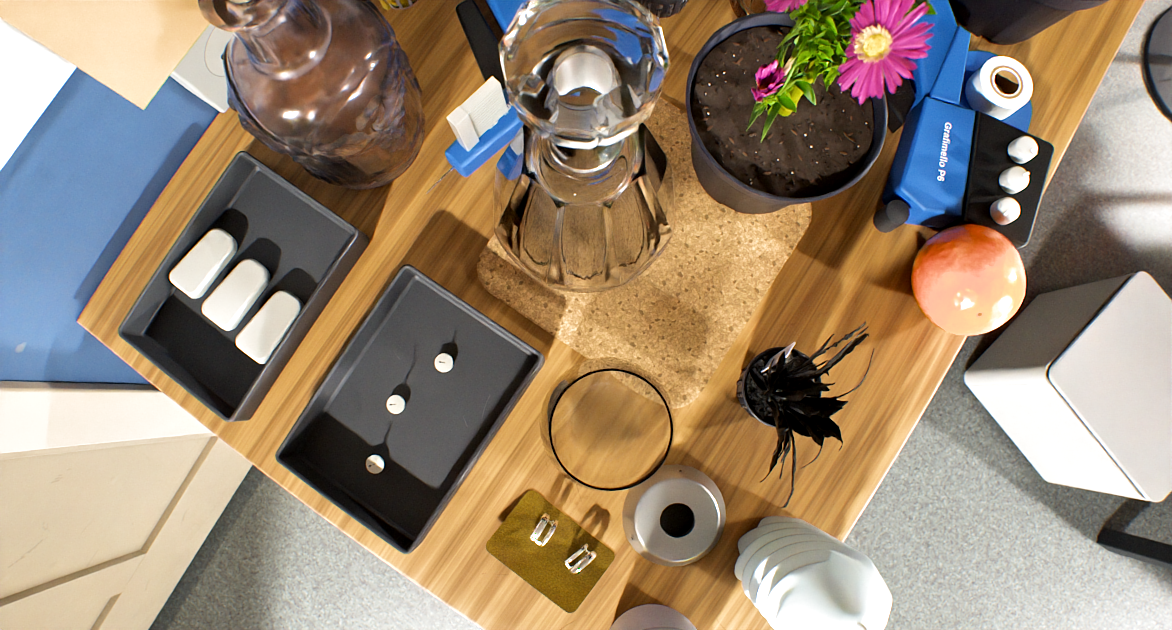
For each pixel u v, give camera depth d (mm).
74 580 945
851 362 509
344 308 510
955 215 480
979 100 506
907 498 1385
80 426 569
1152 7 1501
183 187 518
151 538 1131
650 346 505
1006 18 493
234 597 1354
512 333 509
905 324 512
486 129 491
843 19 317
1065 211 1448
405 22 532
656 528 479
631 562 494
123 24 292
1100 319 1101
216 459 1190
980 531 1379
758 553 443
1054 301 1303
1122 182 1456
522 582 492
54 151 402
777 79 303
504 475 499
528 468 500
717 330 506
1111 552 1375
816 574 368
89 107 407
